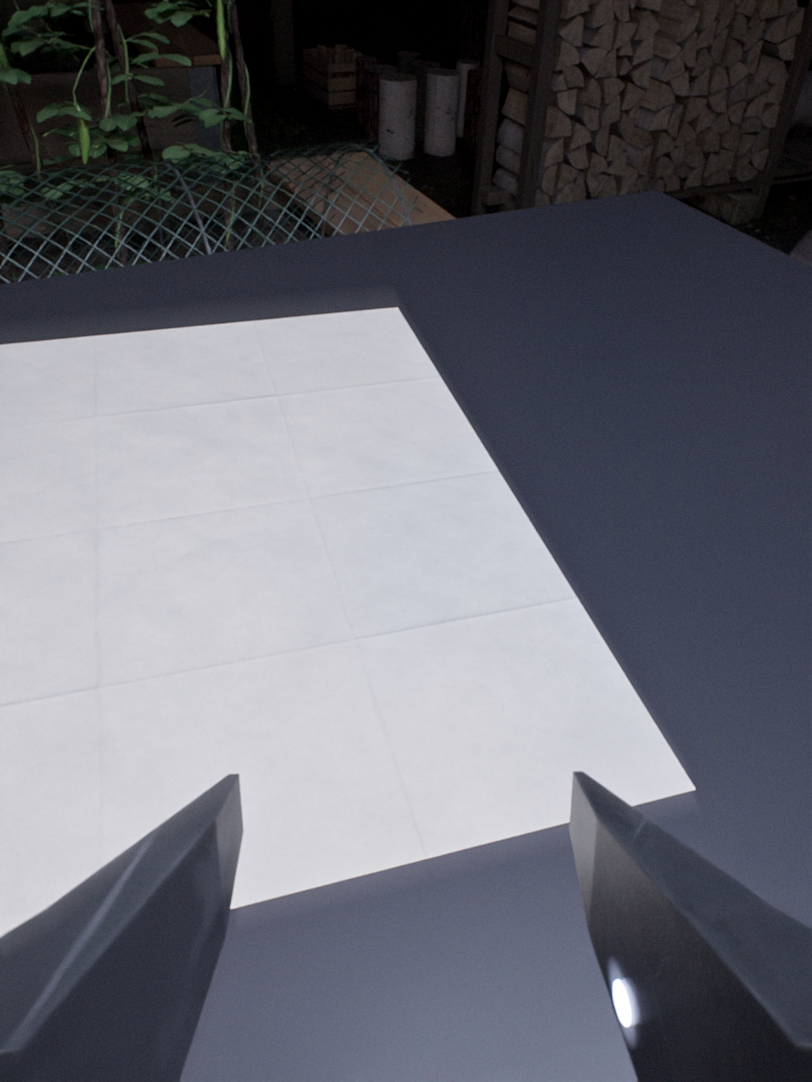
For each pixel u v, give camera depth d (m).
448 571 0.395
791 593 0.392
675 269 0.679
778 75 2.773
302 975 0.255
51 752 0.312
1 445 0.459
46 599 0.371
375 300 0.615
